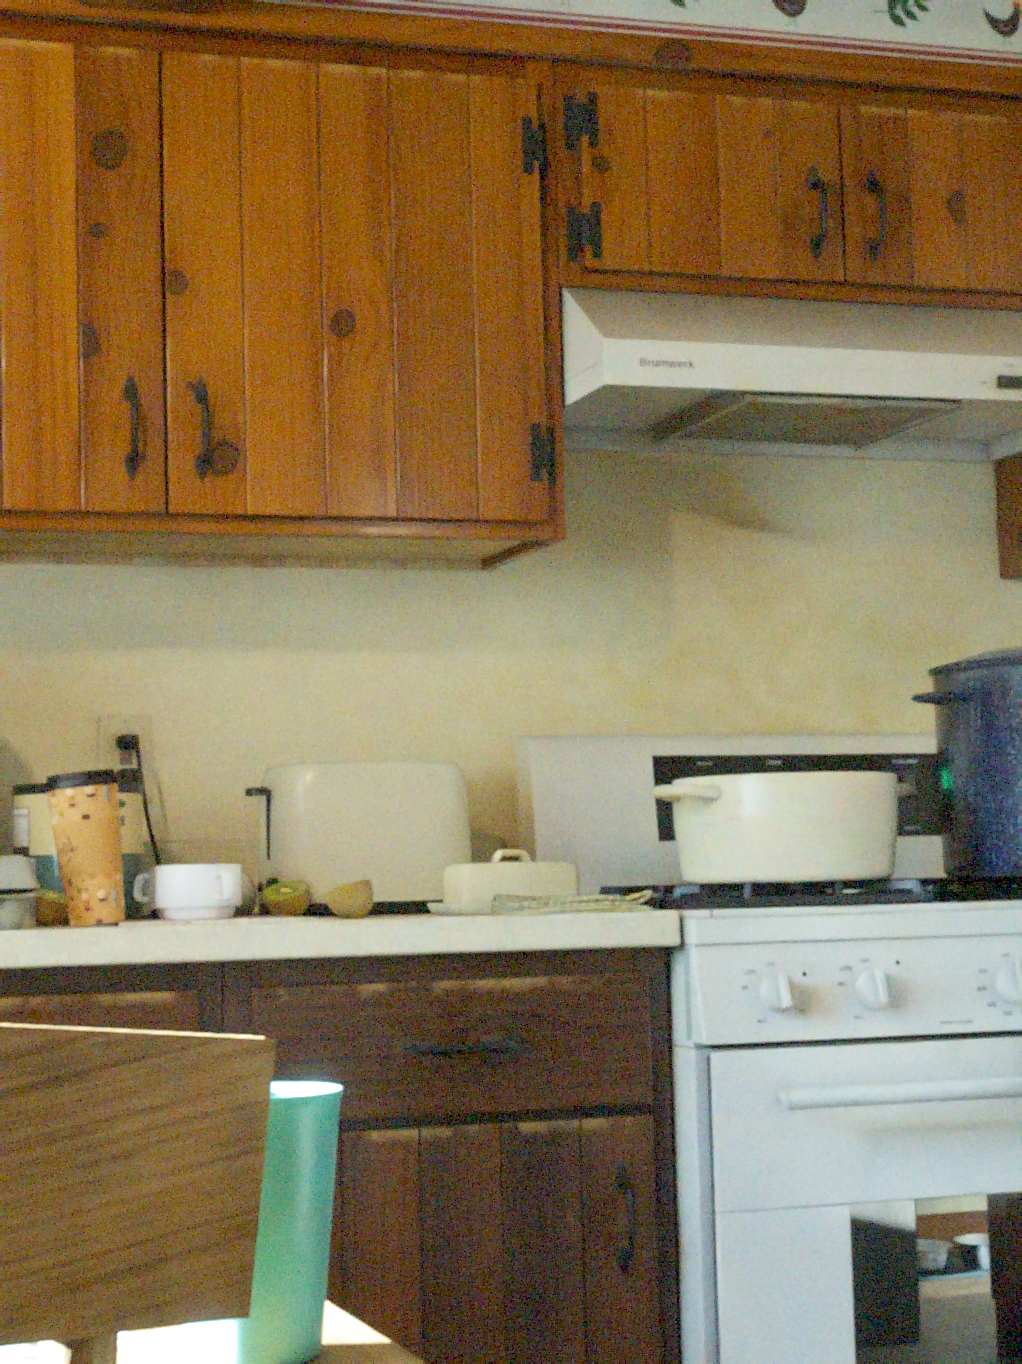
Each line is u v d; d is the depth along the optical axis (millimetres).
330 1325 1113
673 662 3457
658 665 3450
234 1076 712
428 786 3048
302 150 3013
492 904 2831
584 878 3253
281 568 3297
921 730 3566
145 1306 704
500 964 2716
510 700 3379
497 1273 2666
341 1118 2628
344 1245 2618
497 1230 2670
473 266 3069
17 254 2896
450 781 3065
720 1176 2669
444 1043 2669
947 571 3600
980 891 3035
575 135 3136
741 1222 2672
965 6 3296
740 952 2735
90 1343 701
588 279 3134
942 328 3213
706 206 3171
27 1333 687
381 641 3330
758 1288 2672
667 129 3164
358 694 3315
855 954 2776
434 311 3047
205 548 3191
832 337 3117
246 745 3262
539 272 3094
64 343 2904
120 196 2939
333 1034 2633
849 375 3084
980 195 3295
